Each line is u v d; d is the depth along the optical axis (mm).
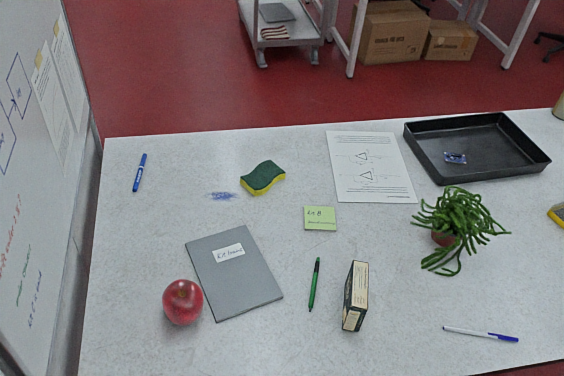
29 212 678
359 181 1222
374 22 2991
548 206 1202
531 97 3020
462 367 871
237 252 1017
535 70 3285
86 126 1109
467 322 941
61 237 824
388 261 1040
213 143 1300
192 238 1051
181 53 3145
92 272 970
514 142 1386
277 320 916
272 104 2779
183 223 1082
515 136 1383
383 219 1132
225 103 2755
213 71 3006
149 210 1104
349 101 2855
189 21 3497
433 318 942
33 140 725
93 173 1215
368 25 3030
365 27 3074
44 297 708
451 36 3184
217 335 886
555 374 1665
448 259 1047
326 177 1228
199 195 1150
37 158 735
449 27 3286
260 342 881
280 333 897
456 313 954
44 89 804
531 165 1248
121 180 1171
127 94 2755
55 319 749
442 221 1028
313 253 1042
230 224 1088
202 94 2807
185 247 1032
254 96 2828
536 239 1116
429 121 1375
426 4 4017
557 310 976
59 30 944
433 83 3072
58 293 778
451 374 860
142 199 1128
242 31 3437
